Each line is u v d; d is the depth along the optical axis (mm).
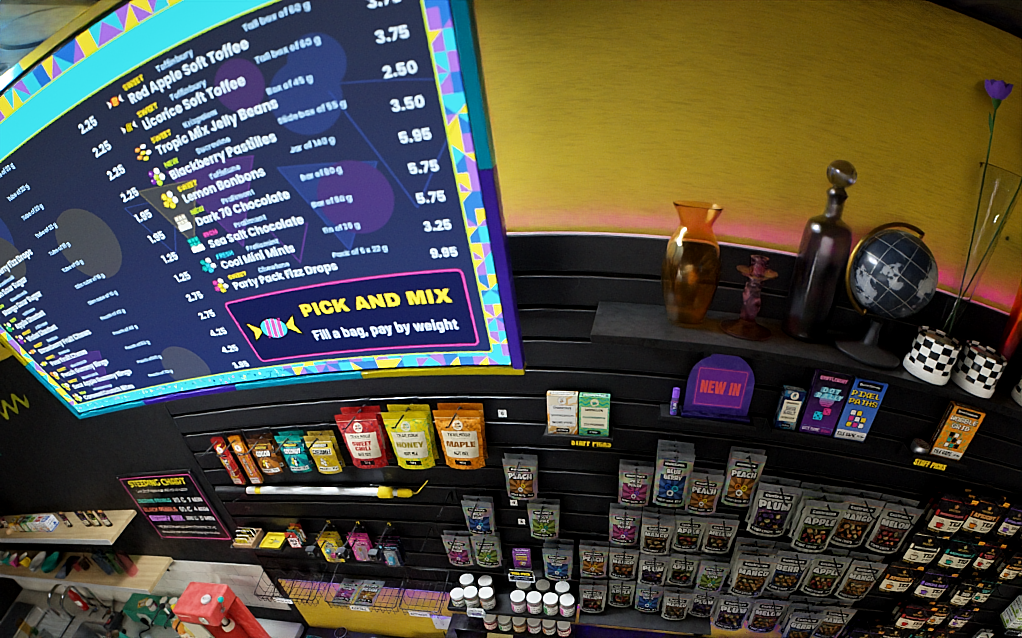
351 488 1403
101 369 749
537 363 1060
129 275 550
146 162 376
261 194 467
